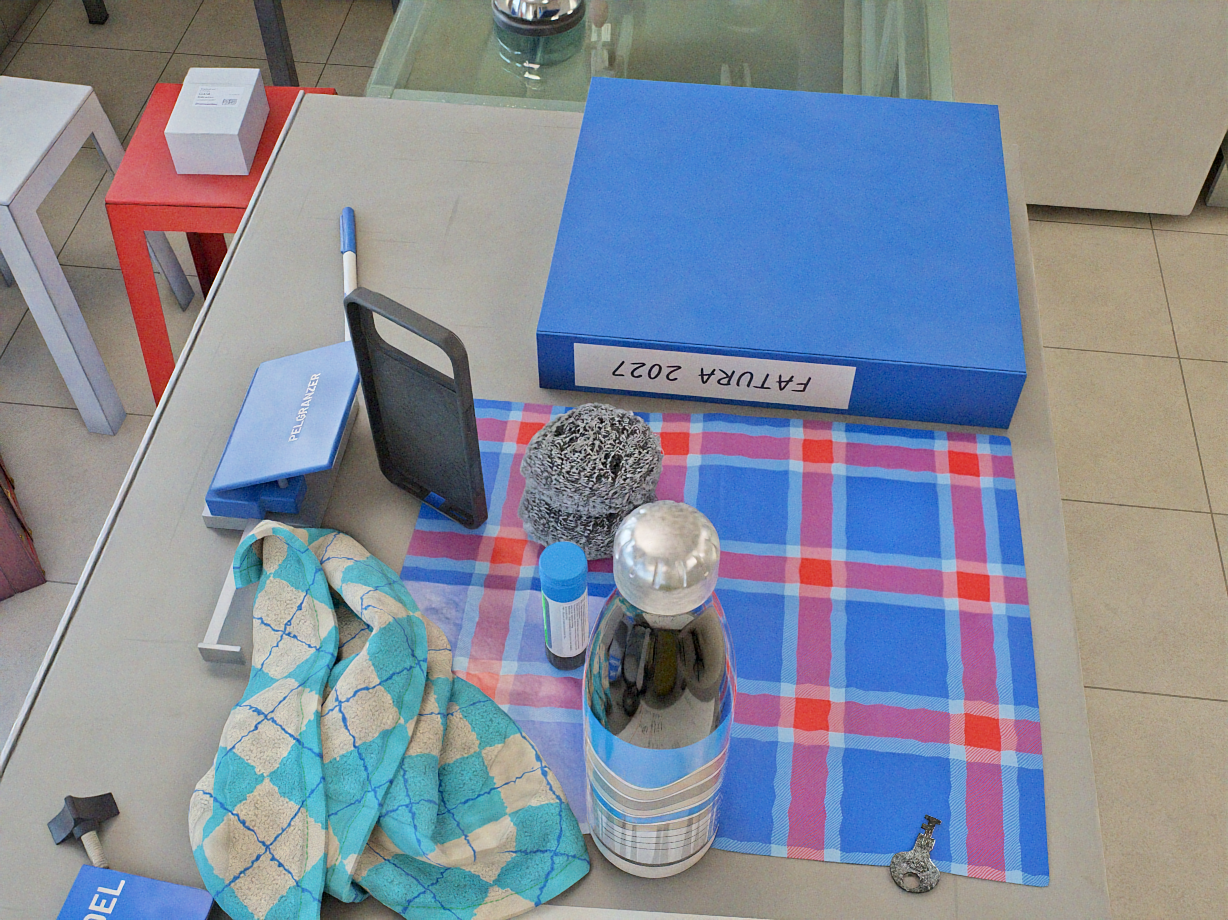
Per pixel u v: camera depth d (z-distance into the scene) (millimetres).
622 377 891
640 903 683
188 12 2894
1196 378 2206
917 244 923
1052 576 811
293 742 693
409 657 715
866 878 691
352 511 843
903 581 808
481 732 726
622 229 932
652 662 532
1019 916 678
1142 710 1814
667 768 580
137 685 763
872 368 856
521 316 954
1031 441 880
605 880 690
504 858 686
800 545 825
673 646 527
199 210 1810
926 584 806
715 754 593
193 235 2202
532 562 816
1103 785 1744
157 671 769
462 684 748
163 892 673
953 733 743
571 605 716
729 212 944
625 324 873
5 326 2283
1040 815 712
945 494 850
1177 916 1634
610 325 872
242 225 1015
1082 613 1914
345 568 769
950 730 744
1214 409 2162
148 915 666
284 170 1058
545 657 774
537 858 687
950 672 768
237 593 803
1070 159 2334
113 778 727
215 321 951
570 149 1076
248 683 764
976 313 879
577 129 1092
